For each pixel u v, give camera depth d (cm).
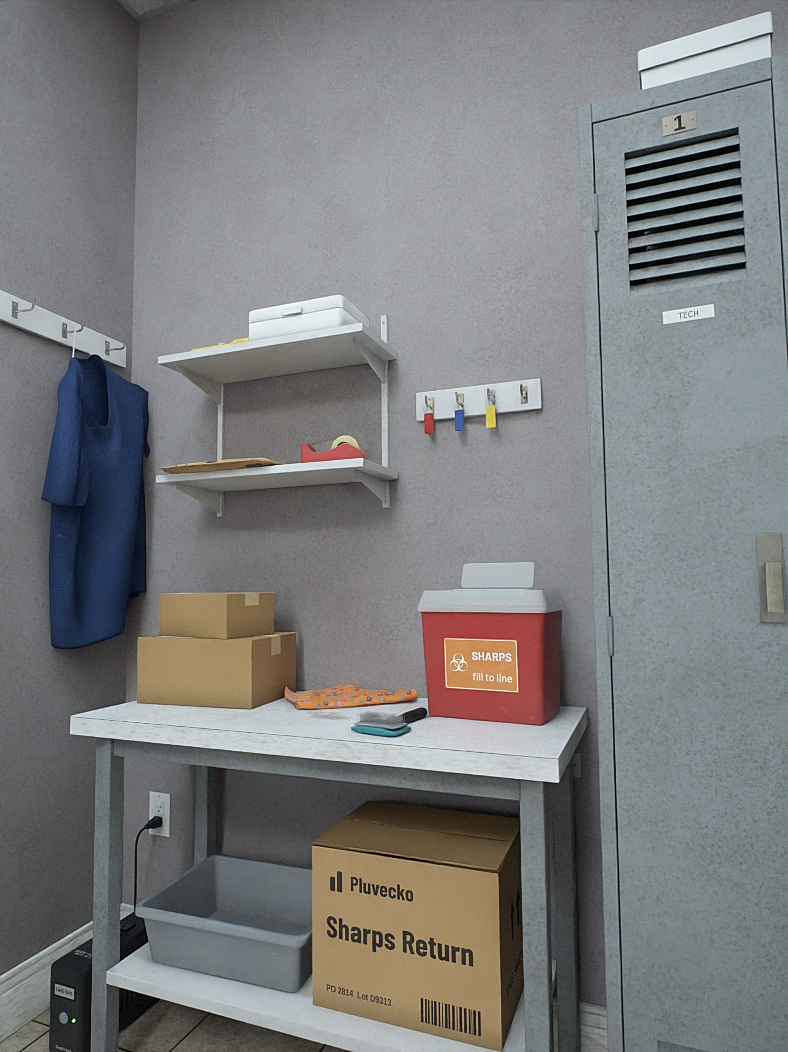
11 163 164.1
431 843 126.7
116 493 178.8
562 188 155.0
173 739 130.3
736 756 94.5
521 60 160.7
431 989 117.9
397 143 171.6
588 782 144.4
